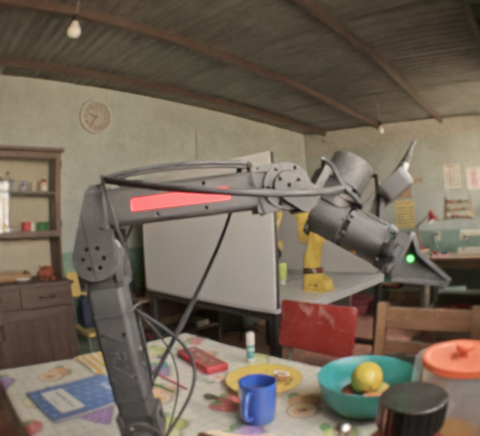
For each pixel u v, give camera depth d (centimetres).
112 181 38.8
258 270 180.8
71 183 282.0
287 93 338.6
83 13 164.2
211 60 256.1
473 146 344.0
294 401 76.9
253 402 66.6
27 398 73.7
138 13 181.4
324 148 494.7
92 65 248.8
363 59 240.5
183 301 229.8
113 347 43.5
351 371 77.9
